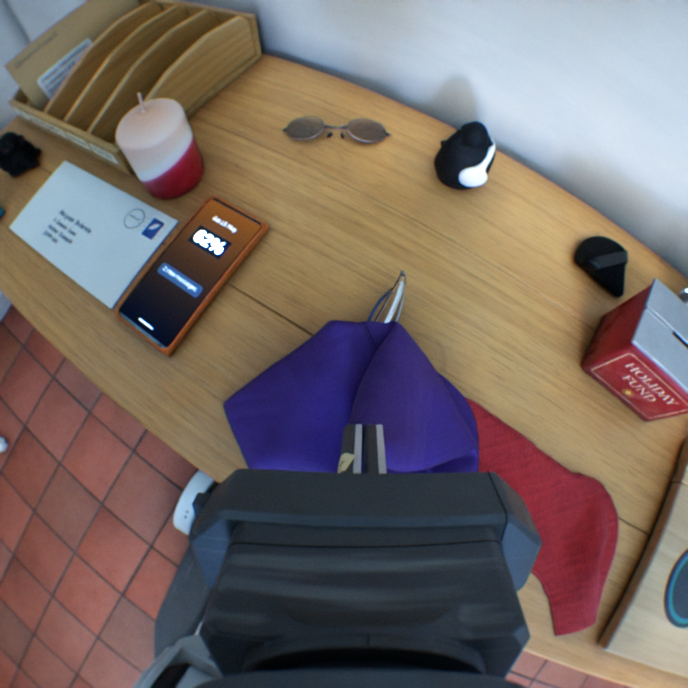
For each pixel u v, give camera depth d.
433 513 0.117
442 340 0.355
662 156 0.313
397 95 0.452
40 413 1.073
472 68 0.362
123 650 0.888
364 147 0.412
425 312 0.361
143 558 0.982
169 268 0.352
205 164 0.399
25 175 0.394
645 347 0.268
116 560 0.971
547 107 0.354
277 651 0.074
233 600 0.088
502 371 0.349
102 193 0.383
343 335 0.304
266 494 0.124
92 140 0.358
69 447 1.054
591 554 0.290
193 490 0.867
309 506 0.120
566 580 0.292
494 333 0.359
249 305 0.356
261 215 0.382
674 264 0.412
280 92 0.434
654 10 0.199
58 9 0.535
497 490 0.126
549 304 0.370
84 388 1.106
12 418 1.060
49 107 0.373
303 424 0.293
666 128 0.285
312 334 0.352
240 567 0.098
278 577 0.096
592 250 0.373
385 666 0.072
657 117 0.283
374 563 0.102
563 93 0.328
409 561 0.102
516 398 0.343
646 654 0.257
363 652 0.072
